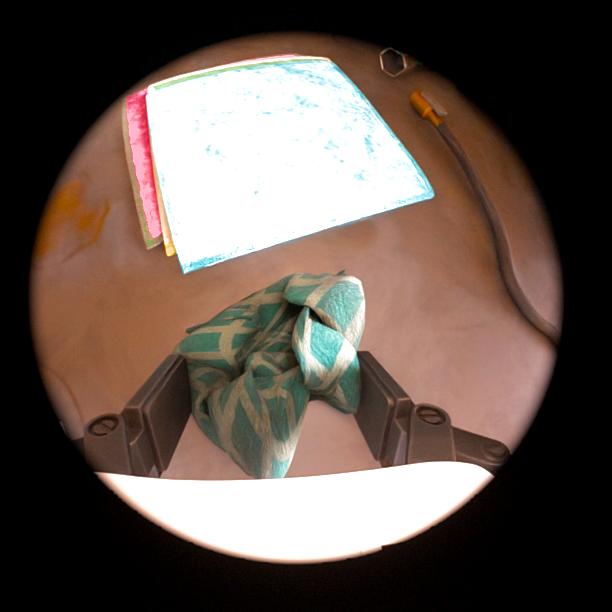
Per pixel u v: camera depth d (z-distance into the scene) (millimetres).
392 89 198
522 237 162
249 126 157
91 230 133
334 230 147
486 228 159
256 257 137
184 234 130
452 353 131
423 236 151
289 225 141
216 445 100
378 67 210
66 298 121
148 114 155
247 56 198
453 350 131
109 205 139
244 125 157
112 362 114
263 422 84
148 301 125
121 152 152
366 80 199
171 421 83
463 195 166
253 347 118
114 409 108
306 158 152
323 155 155
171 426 82
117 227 135
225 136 153
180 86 167
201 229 132
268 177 145
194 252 130
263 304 122
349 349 91
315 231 144
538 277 153
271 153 151
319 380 92
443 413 69
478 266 149
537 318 134
